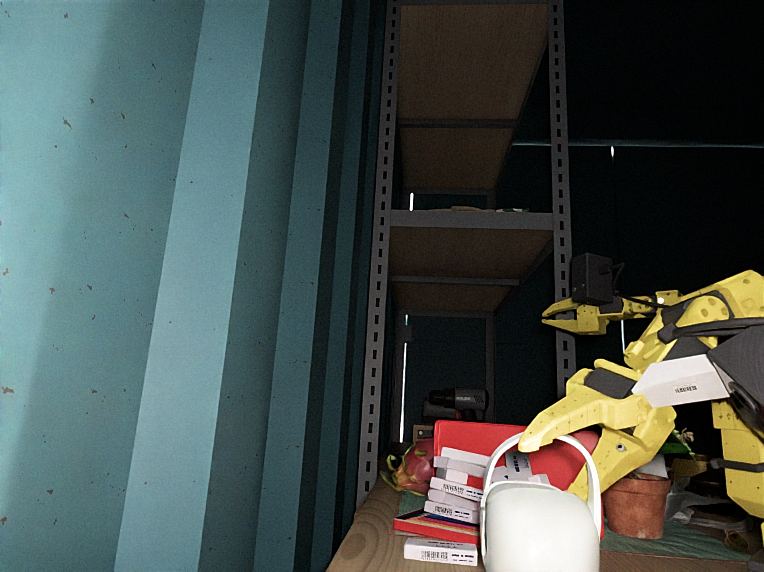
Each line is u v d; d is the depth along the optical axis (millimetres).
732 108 2782
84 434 263
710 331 311
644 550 486
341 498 915
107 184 274
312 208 661
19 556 222
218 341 351
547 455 553
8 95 165
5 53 163
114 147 279
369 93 1117
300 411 607
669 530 578
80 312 256
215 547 349
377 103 1328
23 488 223
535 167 2866
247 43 402
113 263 282
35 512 231
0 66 162
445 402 1553
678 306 357
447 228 1241
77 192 251
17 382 173
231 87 387
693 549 500
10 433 171
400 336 2287
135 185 300
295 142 653
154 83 317
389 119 1212
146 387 318
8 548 216
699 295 363
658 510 533
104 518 282
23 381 176
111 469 287
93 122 261
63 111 190
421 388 2628
